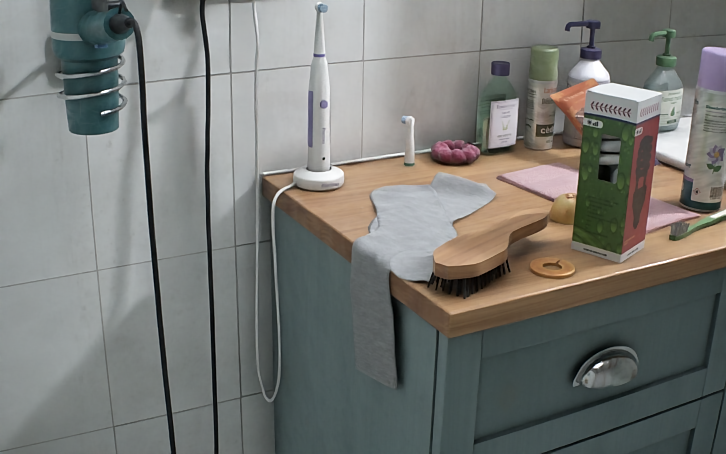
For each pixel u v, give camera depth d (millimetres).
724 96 1207
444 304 999
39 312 1288
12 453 1337
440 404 1055
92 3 1042
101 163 1261
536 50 1463
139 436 1426
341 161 1426
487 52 1484
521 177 1372
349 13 1354
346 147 1425
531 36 1512
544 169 1407
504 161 1456
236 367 1465
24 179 1219
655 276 1109
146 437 1433
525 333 1071
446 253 1028
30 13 1152
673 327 1204
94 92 1109
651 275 1105
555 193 1311
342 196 1300
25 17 1151
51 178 1235
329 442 1344
